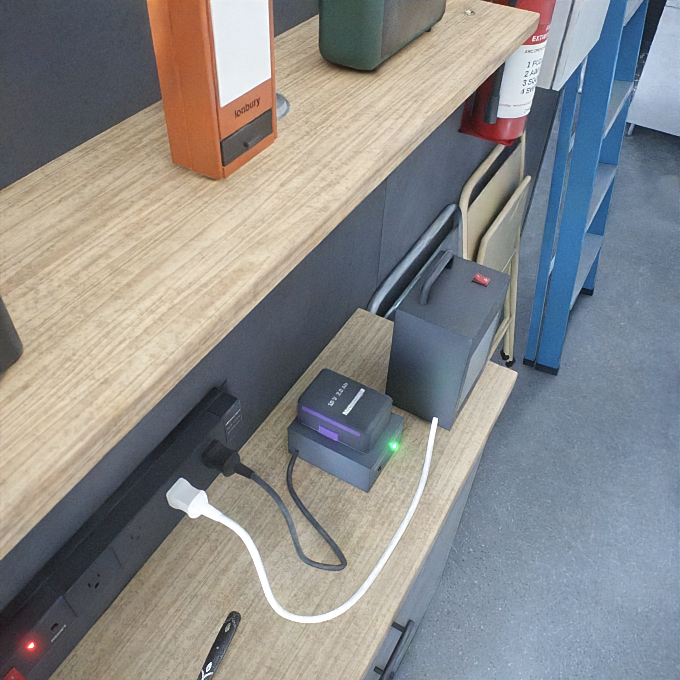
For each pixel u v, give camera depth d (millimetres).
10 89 401
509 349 2233
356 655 732
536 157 2200
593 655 1594
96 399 299
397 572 804
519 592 1707
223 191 426
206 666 709
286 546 825
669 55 3168
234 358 809
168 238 388
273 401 973
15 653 563
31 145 431
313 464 907
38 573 612
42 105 426
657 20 3498
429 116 514
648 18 3514
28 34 397
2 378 306
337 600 777
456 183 1417
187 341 328
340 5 526
